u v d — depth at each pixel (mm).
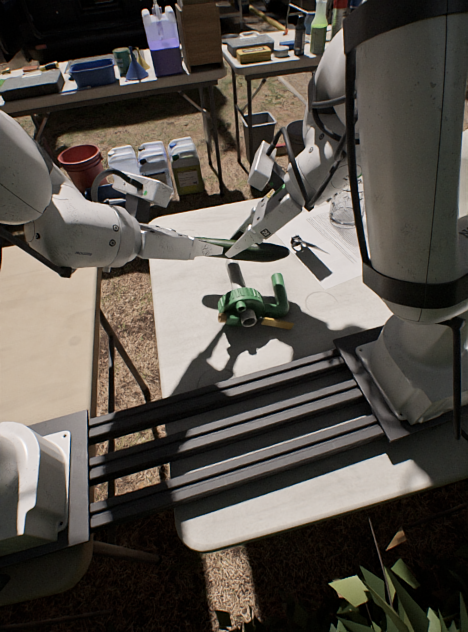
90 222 364
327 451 455
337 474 464
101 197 2262
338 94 371
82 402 558
